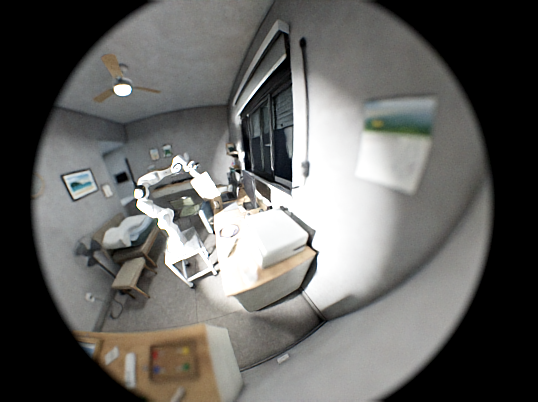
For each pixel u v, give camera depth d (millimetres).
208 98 1646
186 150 2247
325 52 216
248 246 777
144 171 1922
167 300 813
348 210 422
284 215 824
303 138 555
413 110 107
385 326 114
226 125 2397
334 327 386
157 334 181
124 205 1975
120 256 830
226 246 780
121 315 442
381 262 287
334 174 450
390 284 239
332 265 557
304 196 691
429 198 133
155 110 1376
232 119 1949
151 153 1853
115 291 636
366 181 320
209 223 1129
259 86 689
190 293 954
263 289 588
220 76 1055
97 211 739
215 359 177
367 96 202
